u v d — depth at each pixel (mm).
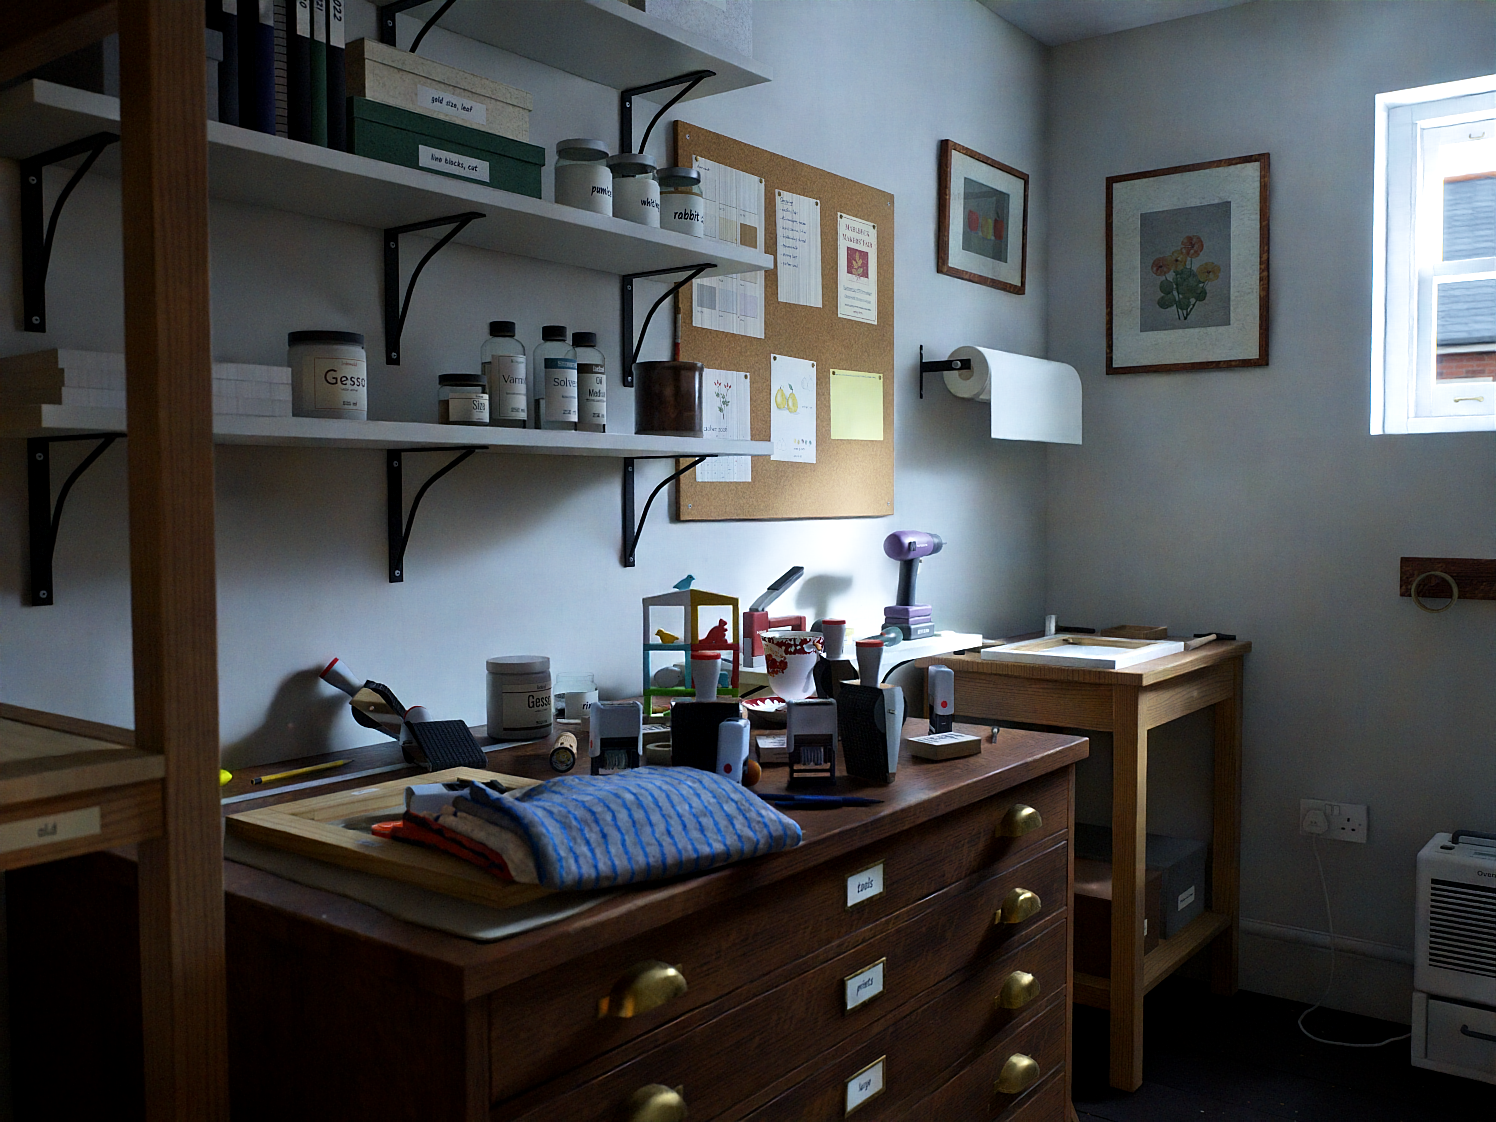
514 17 1832
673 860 1132
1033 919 1715
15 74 1109
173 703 938
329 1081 1057
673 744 1416
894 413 2886
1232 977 3177
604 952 1068
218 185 1544
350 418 1557
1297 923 3166
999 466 3294
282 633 1695
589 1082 1058
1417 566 2960
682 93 2102
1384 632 3024
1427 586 2949
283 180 1522
